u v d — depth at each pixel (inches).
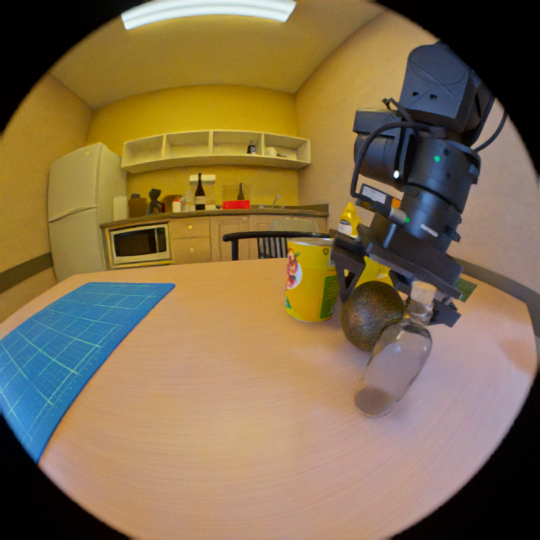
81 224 35.84
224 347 7.09
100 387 3.84
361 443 2.76
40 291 28.93
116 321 7.86
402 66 11.08
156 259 49.42
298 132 66.21
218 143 61.81
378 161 4.47
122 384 4.34
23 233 19.67
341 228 21.03
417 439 2.12
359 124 4.46
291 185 75.17
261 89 56.18
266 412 4.21
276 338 7.73
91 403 3.06
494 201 8.50
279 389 5.05
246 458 2.78
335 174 49.46
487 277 11.76
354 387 4.74
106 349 5.65
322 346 7.04
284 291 12.80
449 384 3.29
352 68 24.17
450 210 2.80
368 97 25.86
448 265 3.37
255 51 30.42
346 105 34.44
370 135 3.41
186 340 7.35
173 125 54.14
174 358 6.17
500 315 5.10
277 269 18.08
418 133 2.75
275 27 17.39
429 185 3.09
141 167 51.60
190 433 3.31
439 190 2.87
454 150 2.01
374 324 5.02
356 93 28.69
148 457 2.24
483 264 12.70
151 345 6.70
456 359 4.19
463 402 2.21
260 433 3.52
